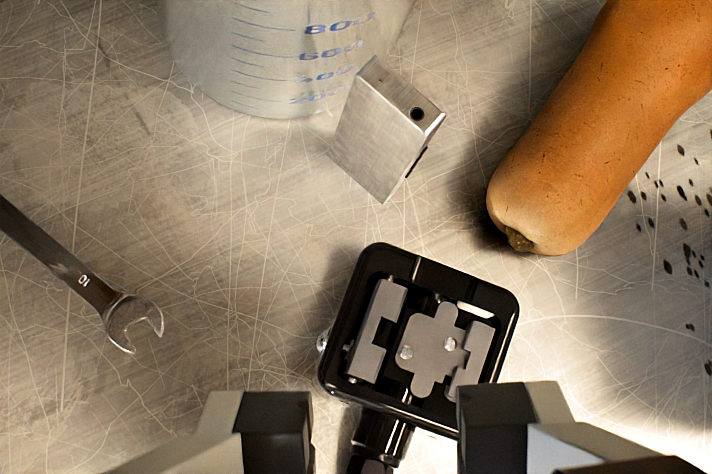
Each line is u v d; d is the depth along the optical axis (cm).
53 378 38.9
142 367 39.5
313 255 41.2
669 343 42.4
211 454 12.6
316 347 40.5
